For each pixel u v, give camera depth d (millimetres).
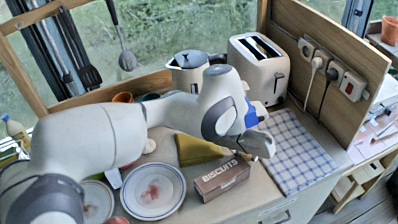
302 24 744
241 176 696
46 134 308
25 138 871
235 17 3271
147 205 715
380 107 902
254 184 714
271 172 722
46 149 306
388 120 944
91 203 743
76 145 323
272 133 817
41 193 267
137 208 708
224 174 682
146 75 990
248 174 713
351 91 599
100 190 763
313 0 3388
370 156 848
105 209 719
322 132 796
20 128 836
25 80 810
